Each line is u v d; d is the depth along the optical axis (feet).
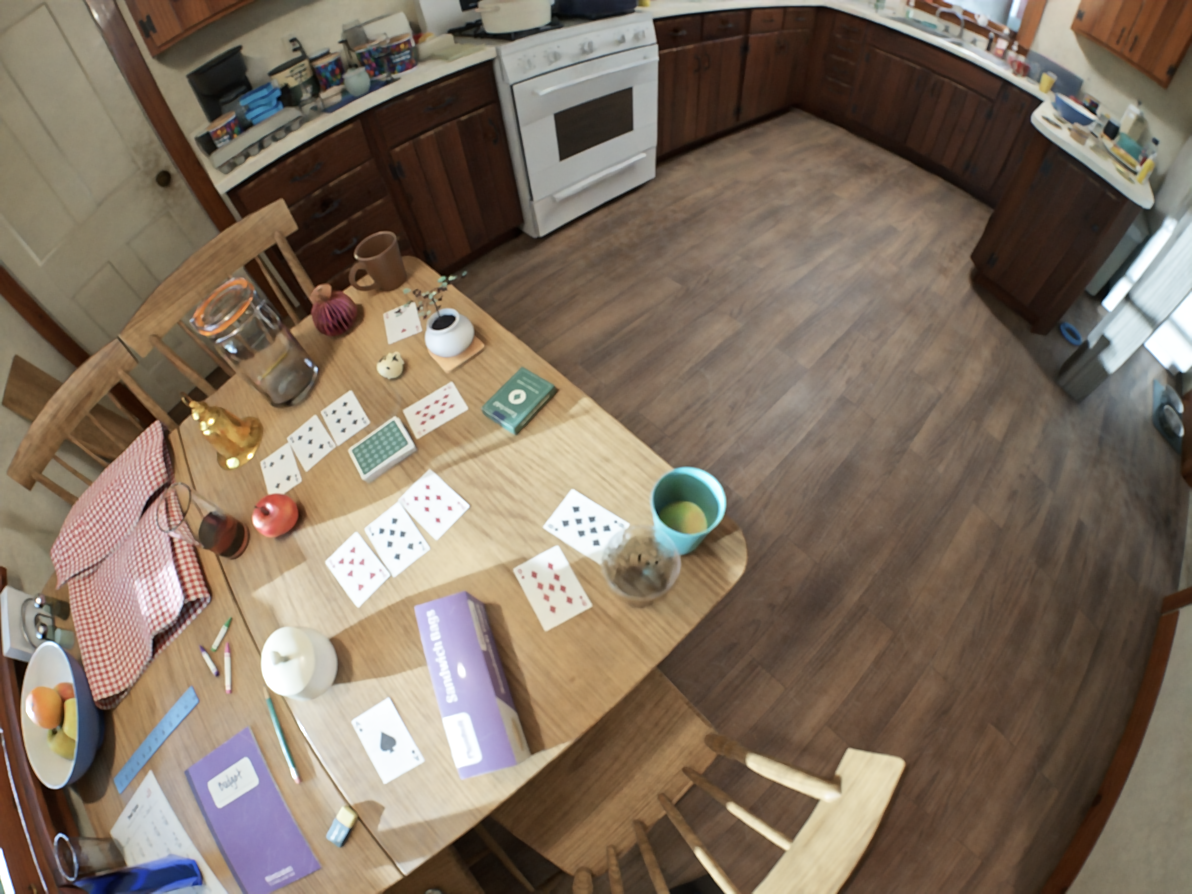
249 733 1.559
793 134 8.303
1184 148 3.270
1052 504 4.356
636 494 2.025
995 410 4.986
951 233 6.707
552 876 3.000
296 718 1.618
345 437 2.234
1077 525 4.201
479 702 1.455
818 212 6.852
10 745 1.039
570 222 6.833
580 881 1.912
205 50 2.864
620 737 2.439
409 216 5.032
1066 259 4.362
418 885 2.023
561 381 2.315
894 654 3.836
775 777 1.539
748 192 7.123
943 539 4.300
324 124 3.410
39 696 1.169
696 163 7.621
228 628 1.793
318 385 2.414
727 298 5.909
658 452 4.919
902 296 5.910
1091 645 3.539
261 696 1.653
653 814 2.227
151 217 3.798
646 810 2.239
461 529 1.987
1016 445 4.744
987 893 2.548
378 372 2.420
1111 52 3.133
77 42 1.560
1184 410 4.775
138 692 1.612
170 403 5.589
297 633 1.561
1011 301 5.753
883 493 4.578
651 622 1.779
